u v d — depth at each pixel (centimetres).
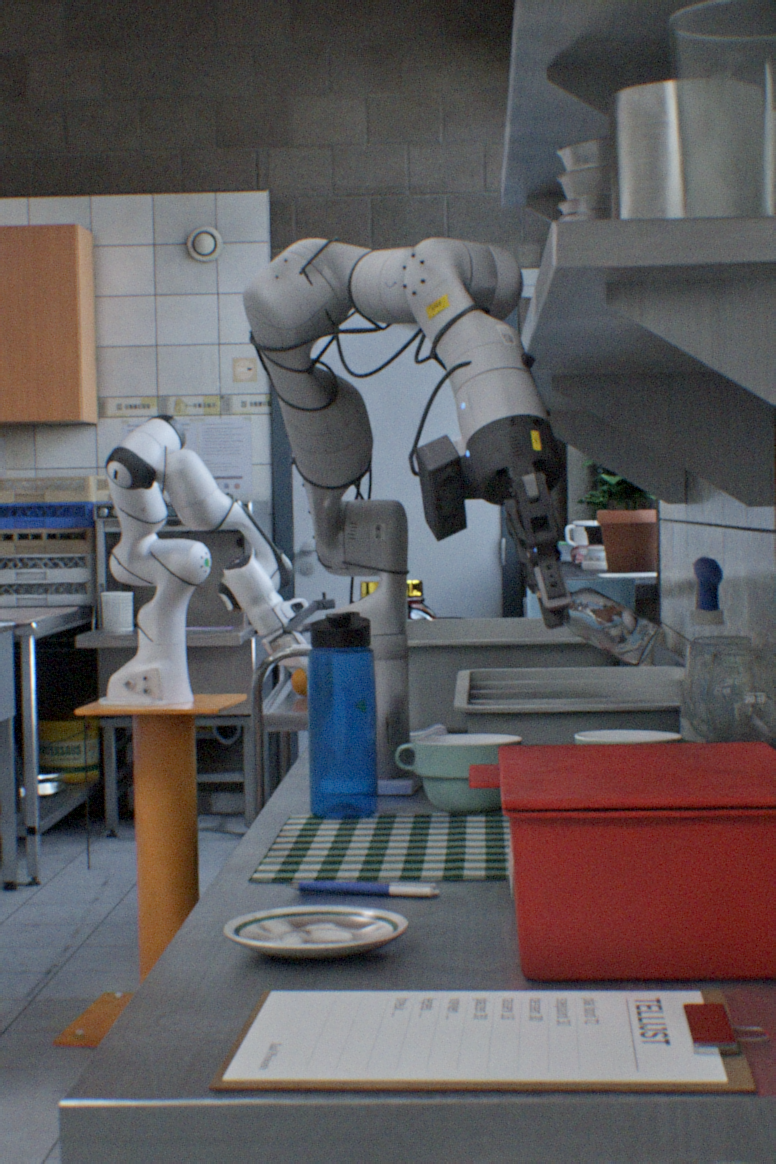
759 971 140.9
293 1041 126.1
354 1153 115.2
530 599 349.5
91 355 783.6
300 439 216.3
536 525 162.7
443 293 171.5
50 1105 414.8
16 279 760.9
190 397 793.1
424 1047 124.2
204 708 458.5
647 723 235.4
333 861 190.3
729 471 234.4
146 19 788.1
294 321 198.9
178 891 471.9
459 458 161.5
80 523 743.5
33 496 744.7
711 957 140.9
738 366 133.9
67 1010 492.8
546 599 159.6
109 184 791.7
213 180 789.6
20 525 745.3
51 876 672.0
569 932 141.2
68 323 760.8
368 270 185.2
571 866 140.7
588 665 291.5
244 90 787.6
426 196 786.7
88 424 795.4
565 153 221.6
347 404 213.7
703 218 124.9
